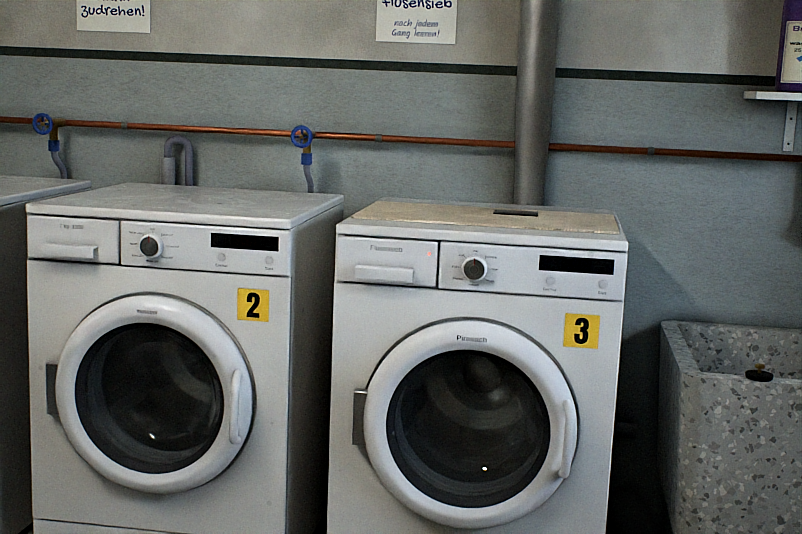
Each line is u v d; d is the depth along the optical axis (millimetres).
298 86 2797
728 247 2703
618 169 2711
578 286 2121
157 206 2336
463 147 2760
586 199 2736
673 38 2637
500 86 2720
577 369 2154
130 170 2905
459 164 2769
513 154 2744
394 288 2182
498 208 2534
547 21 2561
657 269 2739
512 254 2129
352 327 2209
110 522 2392
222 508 2345
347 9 2744
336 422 2250
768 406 2199
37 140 2930
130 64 2855
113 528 2396
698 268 2723
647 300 2757
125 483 2320
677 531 2315
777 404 2196
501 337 2122
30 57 2893
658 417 2735
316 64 2780
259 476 2319
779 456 2219
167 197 2515
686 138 2673
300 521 2487
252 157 2848
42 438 2382
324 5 2751
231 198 2550
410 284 2172
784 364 2685
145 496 2368
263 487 2322
